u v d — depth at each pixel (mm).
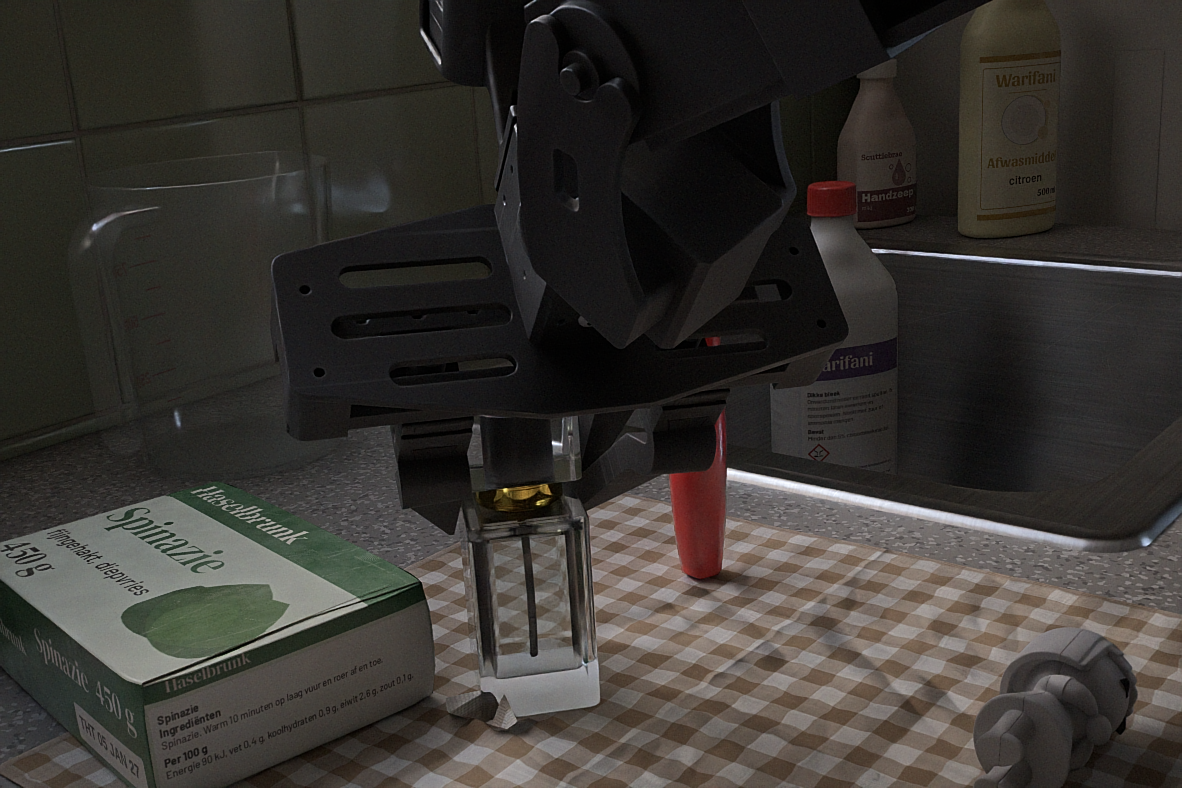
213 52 811
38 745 452
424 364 352
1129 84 1186
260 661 417
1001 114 1126
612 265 295
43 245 745
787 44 233
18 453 750
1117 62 1187
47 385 758
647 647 491
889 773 405
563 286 313
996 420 1098
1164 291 999
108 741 424
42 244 745
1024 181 1147
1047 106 1139
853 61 228
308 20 861
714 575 541
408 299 358
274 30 842
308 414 348
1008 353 1081
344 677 438
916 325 1125
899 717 436
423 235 370
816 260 393
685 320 314
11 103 721
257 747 422
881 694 450
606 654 487
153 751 400
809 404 973
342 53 885
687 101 259
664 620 510
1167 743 413
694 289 304
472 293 363
